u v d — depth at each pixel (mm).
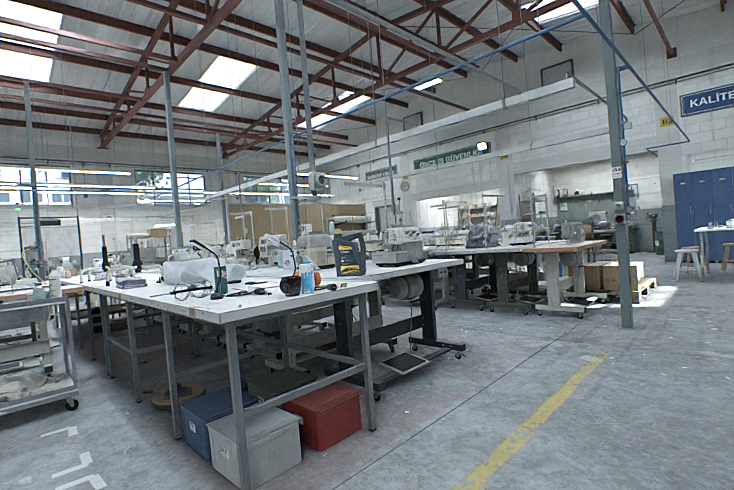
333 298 1785
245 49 8349
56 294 2509
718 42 7202
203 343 4181
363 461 1731
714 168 7406
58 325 5882
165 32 7355
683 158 7742
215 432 1696
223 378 2997
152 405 2462
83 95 8872
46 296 2628
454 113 11452
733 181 6896
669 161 7910
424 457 1724
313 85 10453
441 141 11740
